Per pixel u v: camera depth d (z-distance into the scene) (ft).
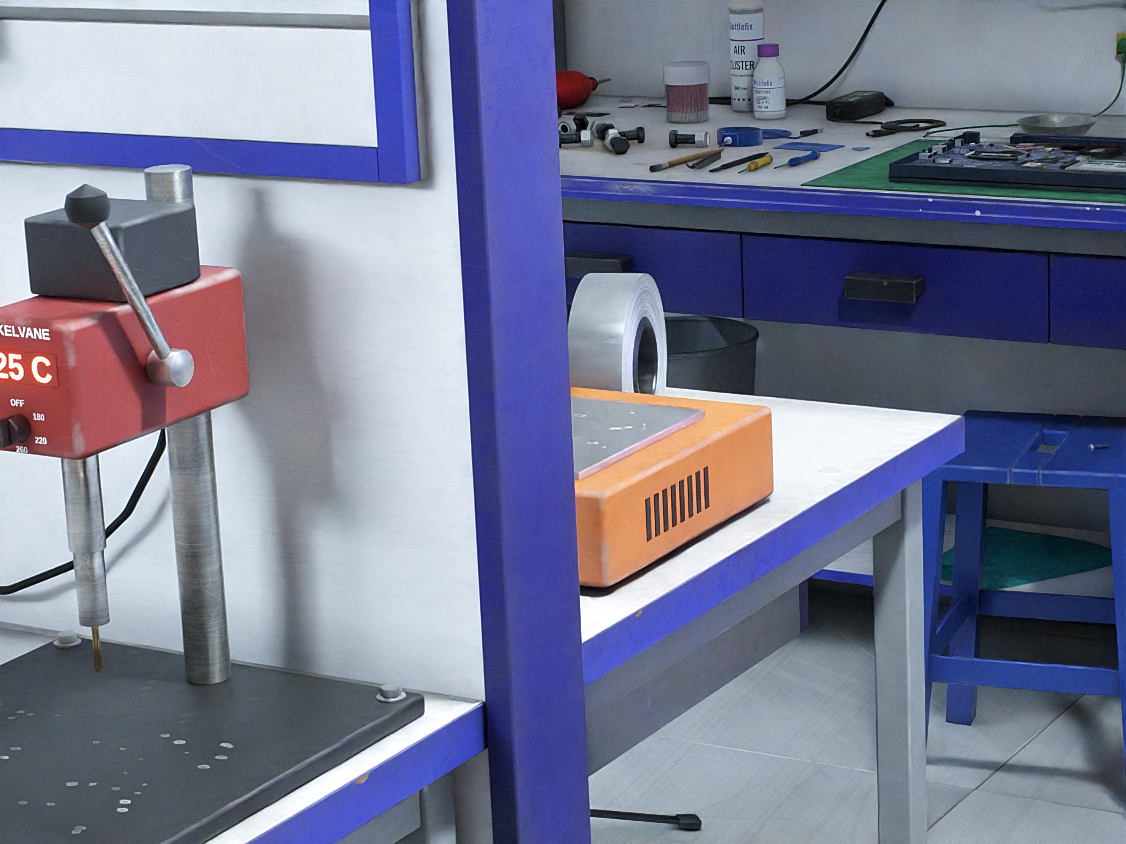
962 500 12.495
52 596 6.318
